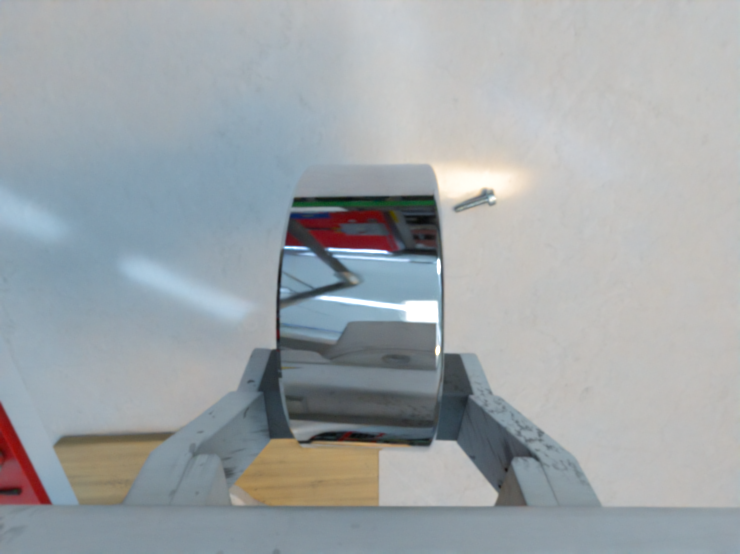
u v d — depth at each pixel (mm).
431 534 52
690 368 344
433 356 62
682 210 284
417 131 254
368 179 74
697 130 261
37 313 295
